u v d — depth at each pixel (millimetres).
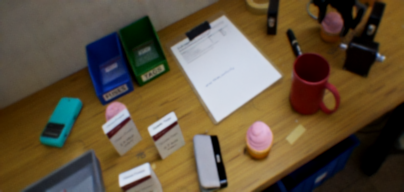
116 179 627
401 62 663
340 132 591
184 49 828
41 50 783
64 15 753
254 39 802
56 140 689
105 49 838
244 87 705
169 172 613
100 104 769
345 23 671
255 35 811
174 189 588
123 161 651
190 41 843
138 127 700
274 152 594
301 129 612
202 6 930
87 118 749
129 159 651
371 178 1249
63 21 761
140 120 711
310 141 592
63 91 828
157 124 579
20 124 783
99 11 788
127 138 642
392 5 776
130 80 760
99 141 697
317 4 714
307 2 851
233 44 801
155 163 632
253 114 658
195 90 730
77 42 815
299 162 578
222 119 663
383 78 647
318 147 581
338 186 1256
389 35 717
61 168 623
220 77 739
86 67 871
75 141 711
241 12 882
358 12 623
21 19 712
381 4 677
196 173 600
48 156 700
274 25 767
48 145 713
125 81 742
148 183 538
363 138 1362
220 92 710
